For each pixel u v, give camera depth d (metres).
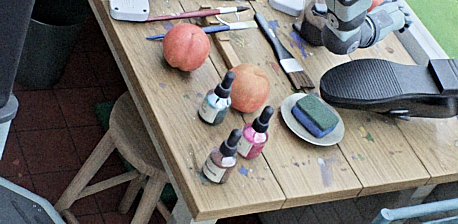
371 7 1.726
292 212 2.247
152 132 1.499
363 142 1.508
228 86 1.349
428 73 1.556
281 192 1.345
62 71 2.445
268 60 1.577
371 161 1.479
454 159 1.571
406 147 1.543
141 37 1.490
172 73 1.452
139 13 1.491
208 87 1.460
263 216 2.370
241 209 1.304
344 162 1.452
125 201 2.172
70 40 2.325
